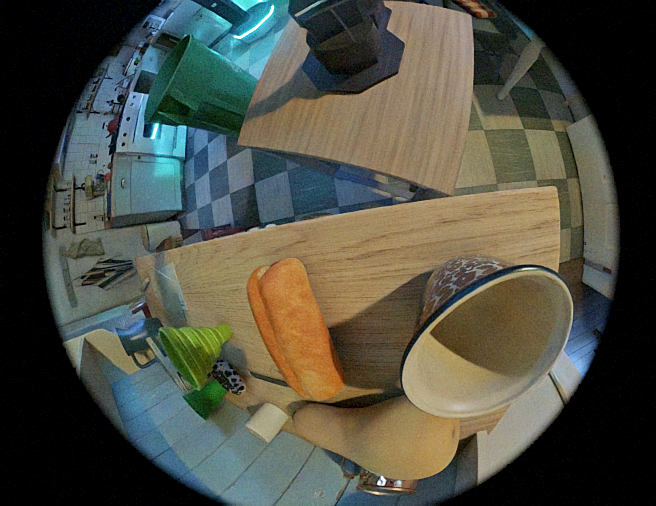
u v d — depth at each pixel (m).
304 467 0.174
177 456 0.113
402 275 0.142
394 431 0.093
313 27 0.169
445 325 0.120
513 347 0.066
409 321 0.144
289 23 0.294
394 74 0.245
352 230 0.152
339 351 0.175
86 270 0.790
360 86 0.267
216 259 0.229
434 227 0.128
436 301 0.070
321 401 0.202
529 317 0.062
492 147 0.701
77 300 0.600
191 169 1.644
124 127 0.859
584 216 0.427
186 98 0.636
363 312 0.159
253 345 0.230
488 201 0.108
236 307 0.228
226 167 1.404
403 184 0.932
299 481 0.138
